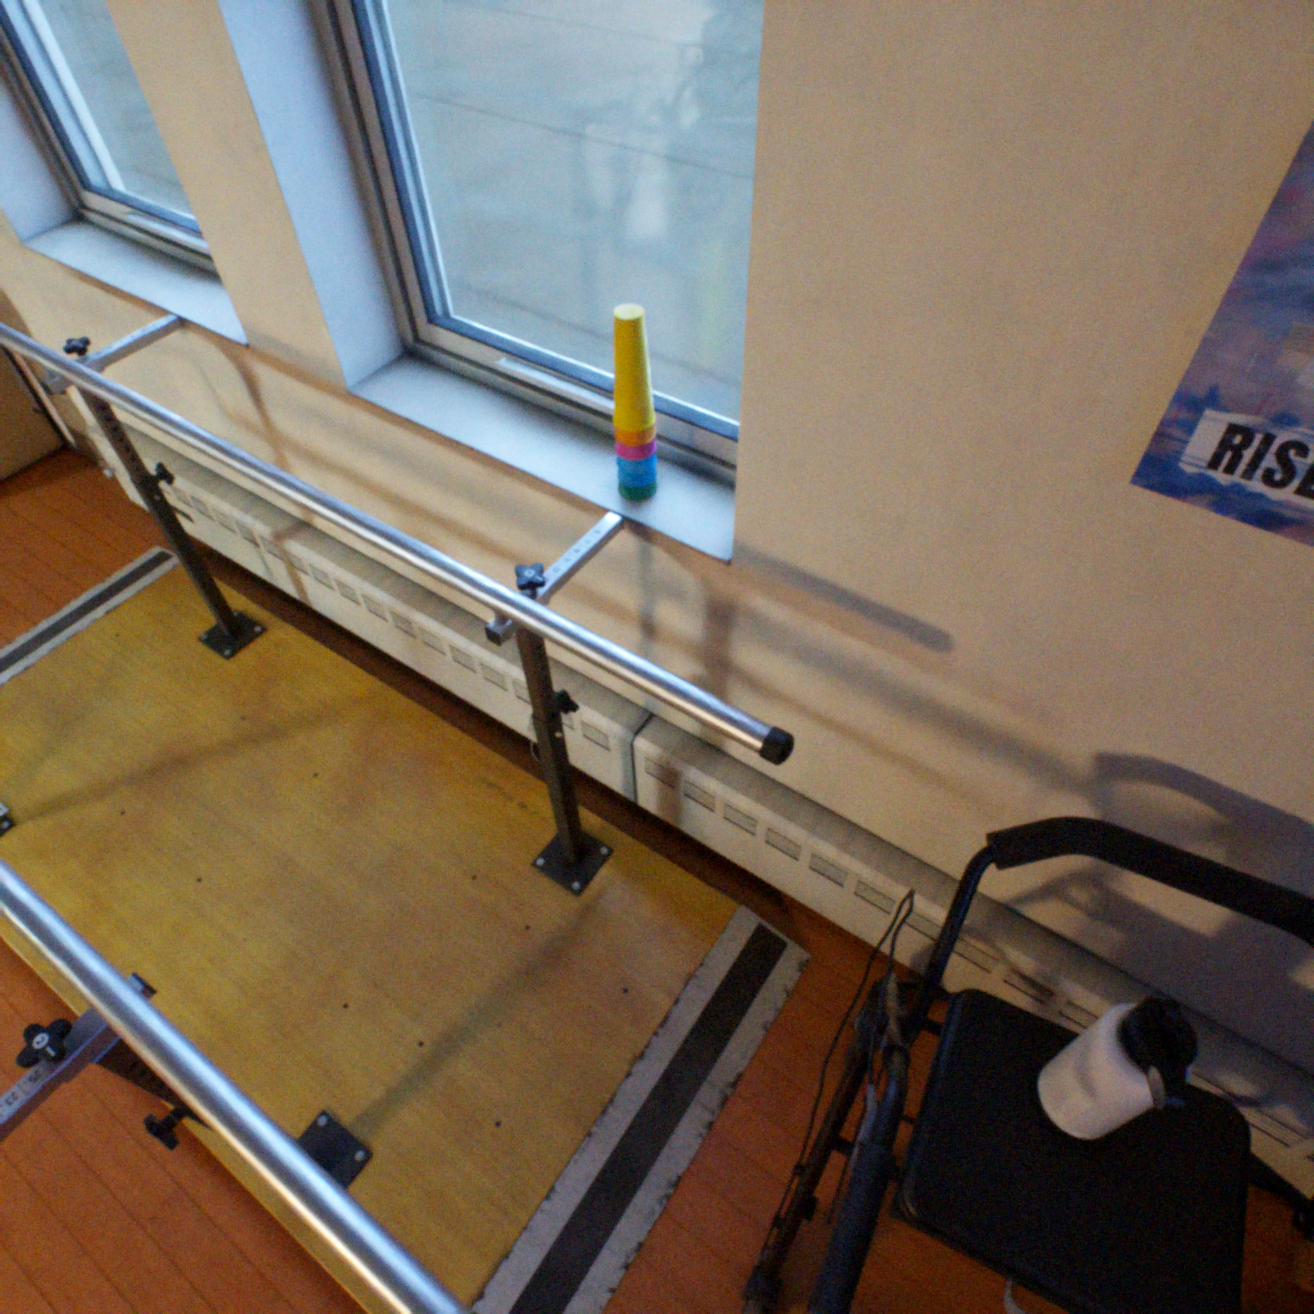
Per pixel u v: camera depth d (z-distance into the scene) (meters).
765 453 1.158
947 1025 1.145
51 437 2.893
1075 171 0.743
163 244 2.029
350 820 1.958
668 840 1.947
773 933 1.783
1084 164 0.736
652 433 1.358
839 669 1.361
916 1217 1.008
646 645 1.648
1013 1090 1.088
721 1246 1.463
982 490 1.001
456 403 1.627
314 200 1.449
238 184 1.449
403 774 2.032
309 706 2.167
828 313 0.968
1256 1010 1.313
